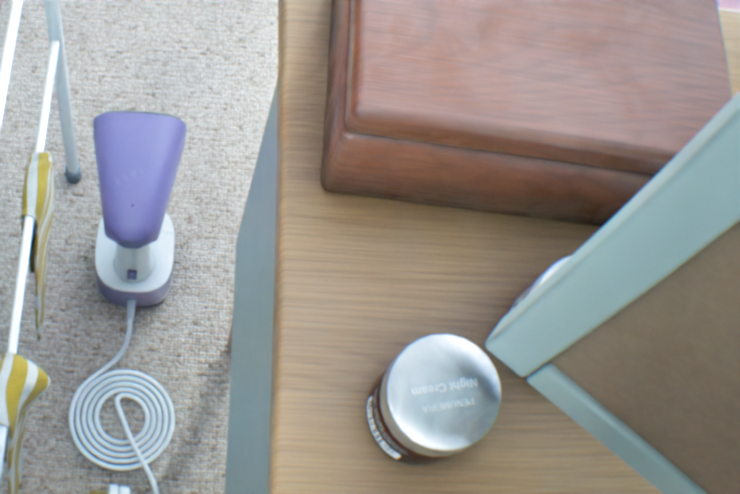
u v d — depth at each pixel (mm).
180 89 1459
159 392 1270
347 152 514
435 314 533
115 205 1089
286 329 528
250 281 838
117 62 1476
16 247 1350
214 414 1259
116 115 1126
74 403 1256
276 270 553
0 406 892
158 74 1468
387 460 498
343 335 527
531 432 505
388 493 491
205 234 1364
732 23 623
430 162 512
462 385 465
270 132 758
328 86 581
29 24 1501
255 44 1494
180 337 1302
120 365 1284
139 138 1112
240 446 809
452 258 547
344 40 534
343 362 521
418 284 540
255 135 1429
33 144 1416
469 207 554
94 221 1368
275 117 729
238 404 860
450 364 470
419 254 548
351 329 529
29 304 1316
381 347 525
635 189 506
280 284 540
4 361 915
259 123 1438
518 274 543
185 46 1490
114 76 1465
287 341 525
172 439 1244
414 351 473
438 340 475
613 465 496
